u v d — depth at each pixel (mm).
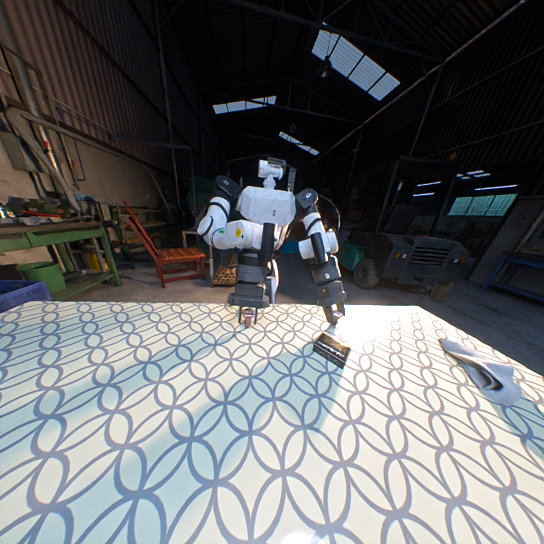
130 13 2950
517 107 3279
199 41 4887
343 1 4216
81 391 277
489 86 3676
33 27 1682
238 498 189
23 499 175
